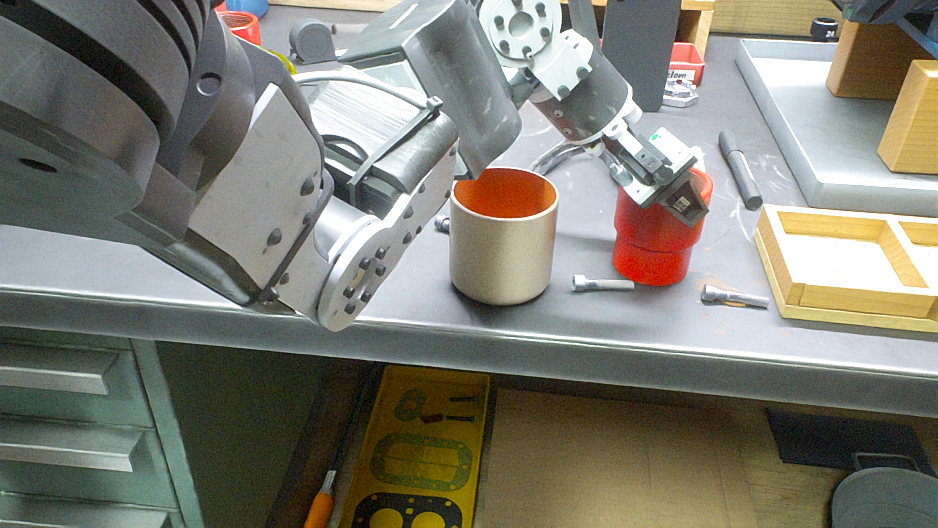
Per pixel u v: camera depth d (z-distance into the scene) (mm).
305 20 948
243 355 859
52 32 131
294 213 278
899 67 881
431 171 373
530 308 562
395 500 1202
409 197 365
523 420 1323
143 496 776
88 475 766
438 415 1352
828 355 527
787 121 785
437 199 405
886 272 592
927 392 524
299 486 1226
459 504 1201
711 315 561
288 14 1135
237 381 847
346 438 1281
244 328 564
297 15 1132
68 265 591
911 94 722
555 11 453
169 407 695
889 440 1343
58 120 128
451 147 383
